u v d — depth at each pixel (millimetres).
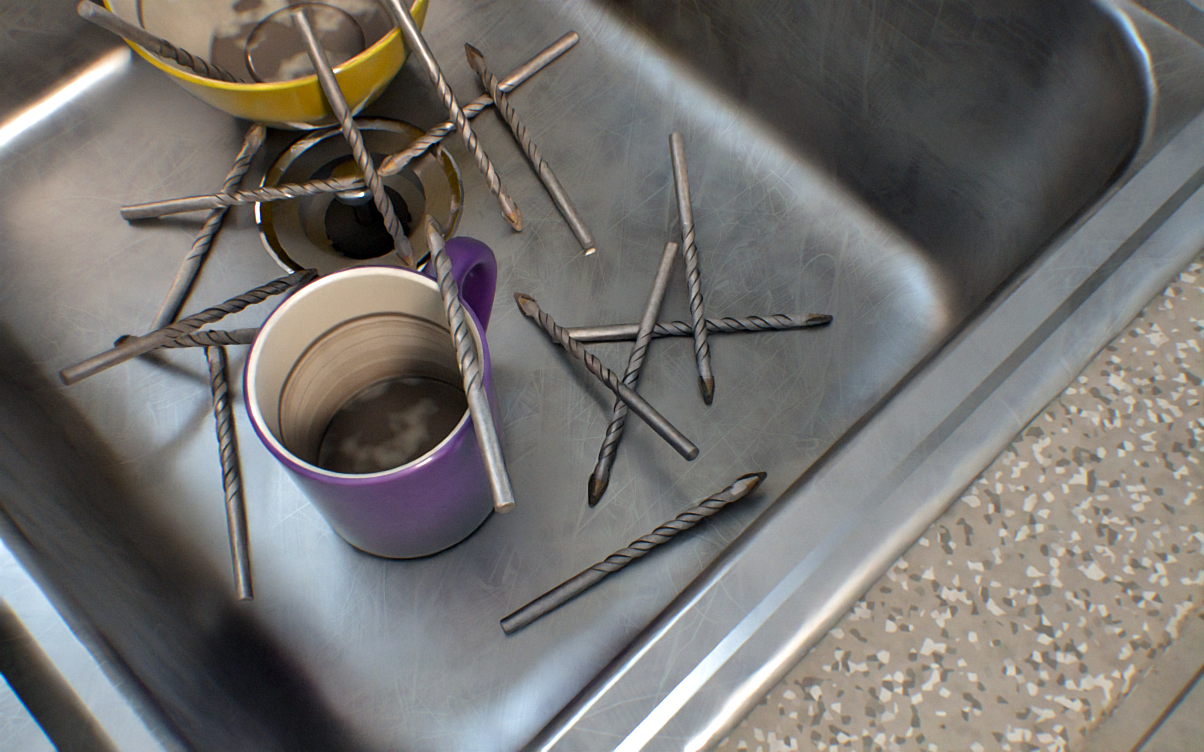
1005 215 457
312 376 445
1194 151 345
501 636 451
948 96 447
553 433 485
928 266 504
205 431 488
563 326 505
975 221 479
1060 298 326
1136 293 324
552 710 436
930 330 495
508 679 444
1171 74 356
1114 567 297
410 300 424
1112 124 375
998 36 410
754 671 284
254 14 559
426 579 461
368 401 485
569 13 572
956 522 302
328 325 430
